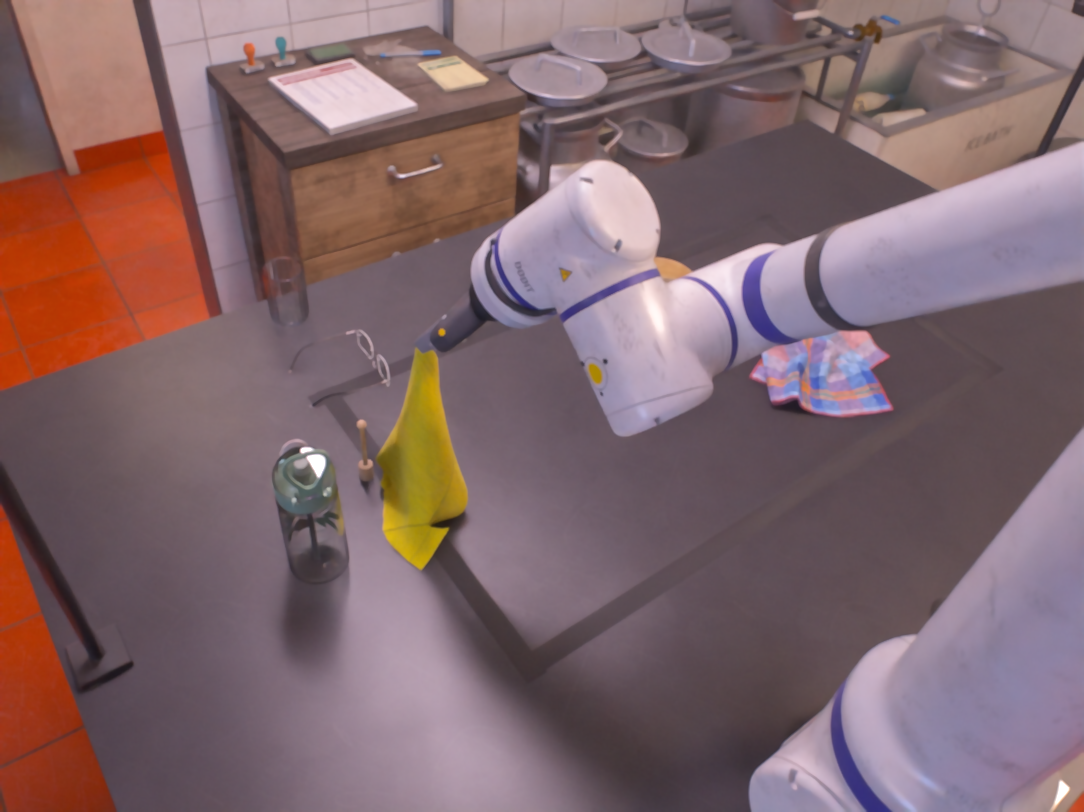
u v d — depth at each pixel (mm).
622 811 901
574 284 748
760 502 1222
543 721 967
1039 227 529
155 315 2740
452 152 1928
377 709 963
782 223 1769
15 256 2916
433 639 1032
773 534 1182
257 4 1922
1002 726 504
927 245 600
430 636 1034
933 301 624
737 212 1788
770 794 699
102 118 3249
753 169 1927
